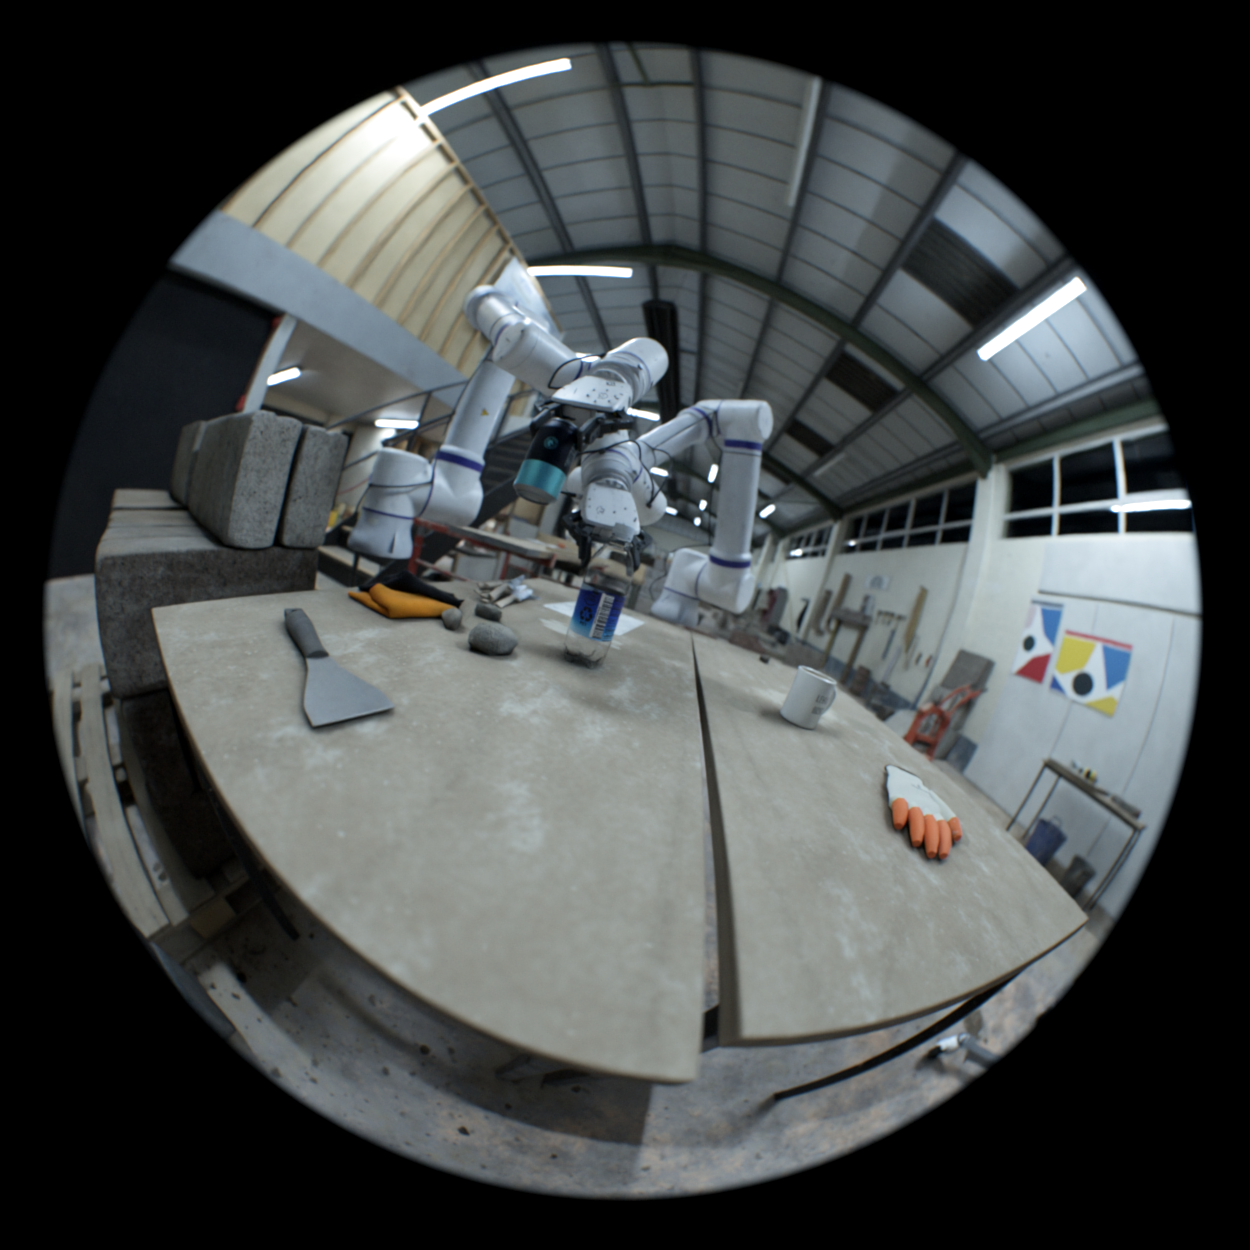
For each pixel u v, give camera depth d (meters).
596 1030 0.071
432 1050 0.216
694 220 2.626
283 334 1.156
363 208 0.848
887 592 5.706
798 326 3.857
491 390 0.803
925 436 3.983
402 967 0.071
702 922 0.143
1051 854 0.712
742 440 0.942
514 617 0.644
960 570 3.604
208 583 0.254
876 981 0.088
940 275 1.311
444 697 0.293
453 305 2.691
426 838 0.145
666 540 28.983
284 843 0.090
